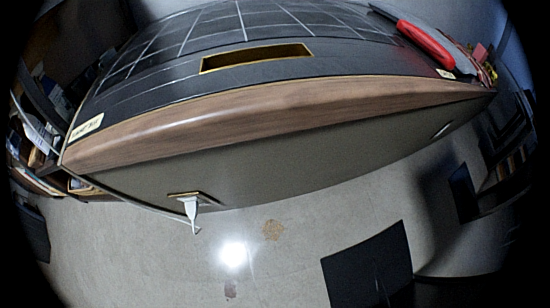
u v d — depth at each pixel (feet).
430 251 1.084
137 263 1.113
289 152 0.641
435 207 1.414
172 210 1.236
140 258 1.163
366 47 0.535
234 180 0.786
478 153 1.767
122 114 0.355
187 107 0.353
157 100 0.373
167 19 0.917
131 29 0.947
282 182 1.016
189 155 0.492
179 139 0.368
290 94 0.367
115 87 0.443
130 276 0.971
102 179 0.486
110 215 1.381
